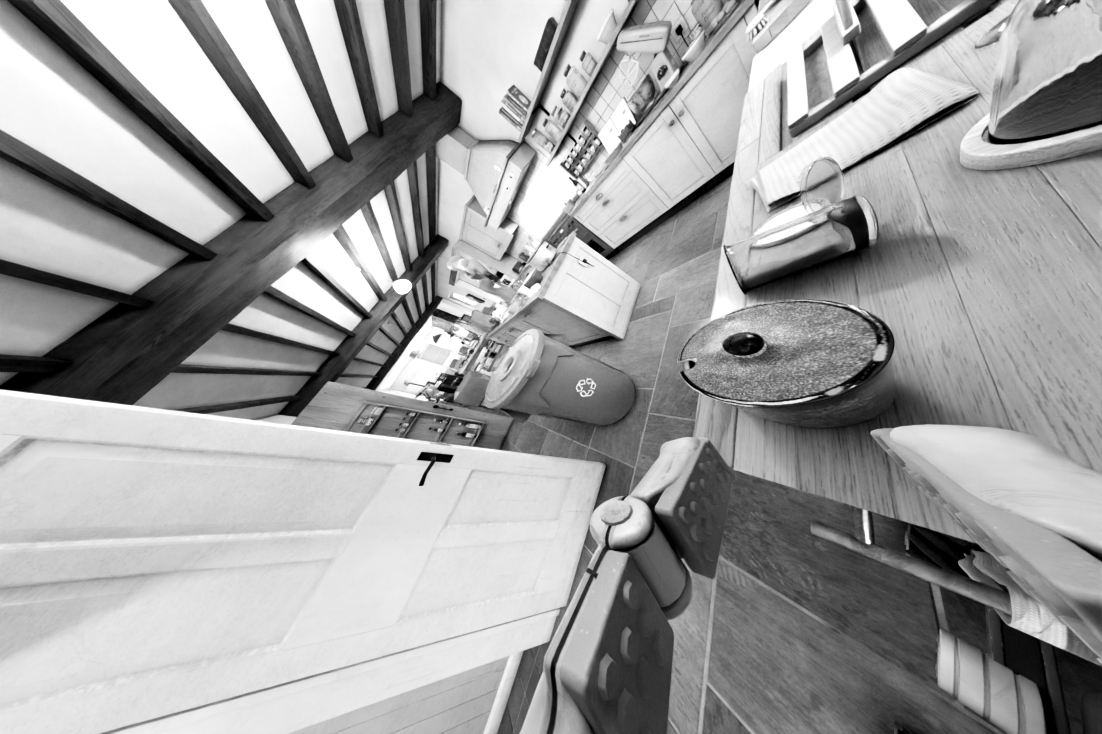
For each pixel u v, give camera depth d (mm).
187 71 859
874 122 252
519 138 2158
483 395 3779
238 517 618
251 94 984
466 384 3631
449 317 8776
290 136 1272
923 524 122
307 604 664
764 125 433
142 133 850
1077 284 123
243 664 590
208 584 580
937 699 430
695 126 1596
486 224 3107
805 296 225
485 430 2688
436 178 2979
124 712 501
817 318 124
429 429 2337
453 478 903
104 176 832
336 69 1282
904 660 468
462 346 11317
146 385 1156
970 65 215
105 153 807
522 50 1739
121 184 874
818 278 224
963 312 147
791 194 289
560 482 1165
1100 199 130
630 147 1795
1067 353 116
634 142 1757
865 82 289
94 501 516
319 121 1358
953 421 131
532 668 1073
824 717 501
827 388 108
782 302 144
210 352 1590
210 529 595
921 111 216
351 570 718
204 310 1193
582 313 1666
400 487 810
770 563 671
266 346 2026
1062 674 373
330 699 693
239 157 1132
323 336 2760
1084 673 364
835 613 553
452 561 869
